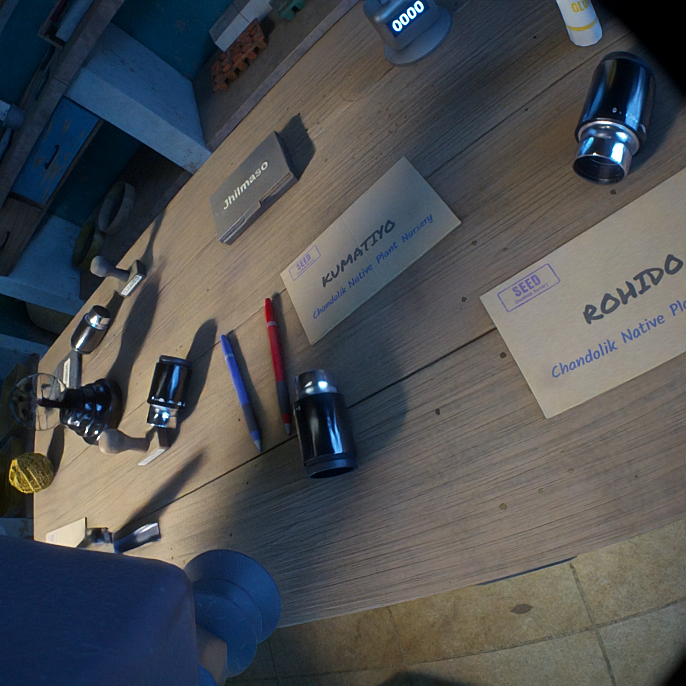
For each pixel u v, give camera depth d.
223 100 1.577
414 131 0.340
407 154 0.341
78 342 0.640
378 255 0.336
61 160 1.459
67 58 1.136
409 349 0.304
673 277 0.201
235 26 1.529
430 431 0.281
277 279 0.415
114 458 0.558
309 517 0.331
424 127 0.334
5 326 2.393
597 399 0.219
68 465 0.655
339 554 0.306
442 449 0.273
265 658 1.240
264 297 0.423
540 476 0.231
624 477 0.203
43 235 2.142
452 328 0.285
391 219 0.335
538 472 0.232
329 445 0.289
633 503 0.198
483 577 0.239
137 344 0.581
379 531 0.290
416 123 0.341
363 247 0.348
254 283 0.438
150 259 0.610
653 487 0.193
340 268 0.360
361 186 0.367
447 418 0.275
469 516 0.253
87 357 0.689
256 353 0.413
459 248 0.294
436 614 0.948
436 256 0.305
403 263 0.319
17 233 1.673
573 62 0.258
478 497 0.252
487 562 0.239
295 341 0.381
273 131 0.443
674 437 0.191
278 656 1.210
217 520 0.400
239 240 0.472
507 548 0.234
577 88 0.254
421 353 0.297
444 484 0.267
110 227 1.934
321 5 1.296
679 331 0.195
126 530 0.503
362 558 0.294
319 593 0.310
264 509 0.364
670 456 0.190
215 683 0.065
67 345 0.766
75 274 2.187
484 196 0.288
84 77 1.239
